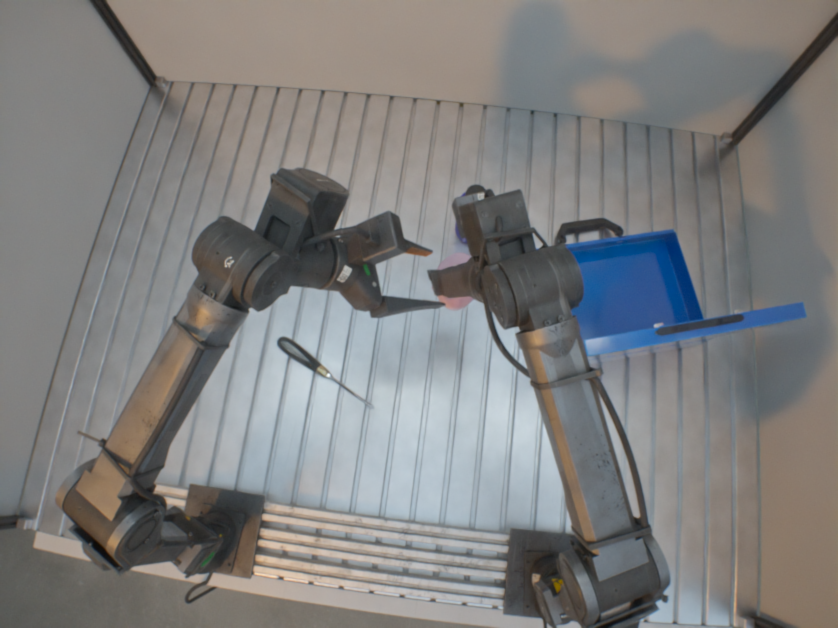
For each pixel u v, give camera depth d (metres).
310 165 1.054
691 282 0.924
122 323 0.956
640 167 1.052
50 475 0.879
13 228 0.794
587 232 1.008
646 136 1.089
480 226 0.453
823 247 0.772
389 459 0.896
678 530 0.855
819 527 0.703
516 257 0.421
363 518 0.828
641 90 0.986
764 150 0.962
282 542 0.818
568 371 0.413
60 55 0.835
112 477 0.423
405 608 0.817
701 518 0.851
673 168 1.057
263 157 1.061
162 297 0.971
